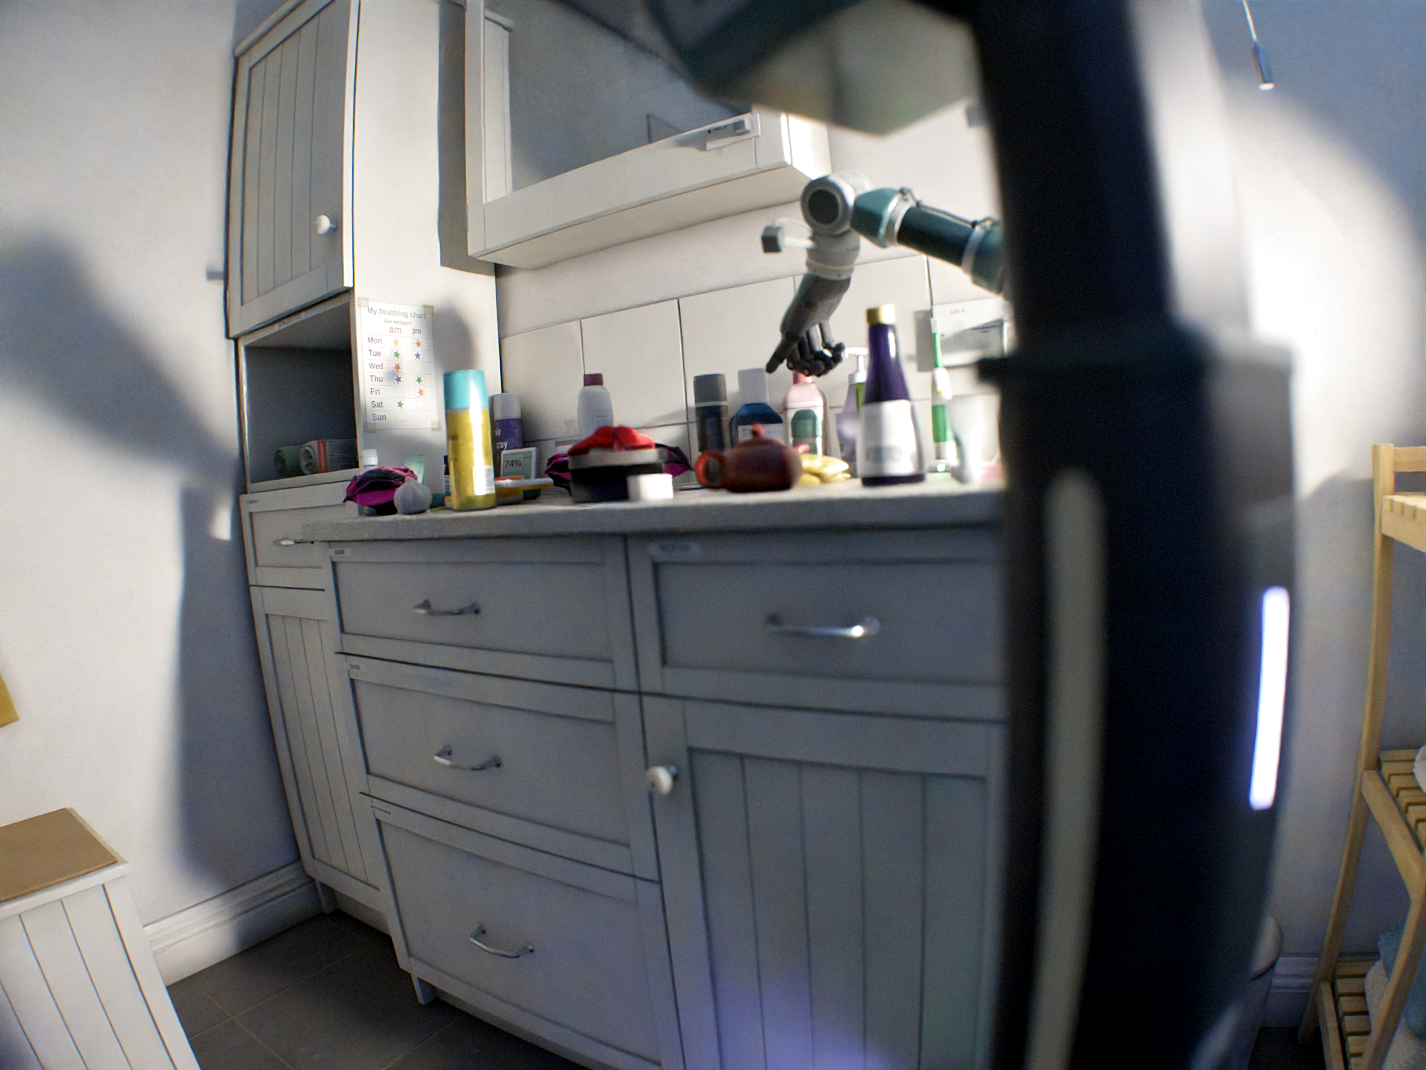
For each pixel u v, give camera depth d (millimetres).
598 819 880
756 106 404
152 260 1215
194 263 1294
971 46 284
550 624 880
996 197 288
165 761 1224
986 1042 661
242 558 1401
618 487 878
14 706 980
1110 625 253
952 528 638
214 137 1301
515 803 949
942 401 977
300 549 1286
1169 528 236
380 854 1122
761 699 746
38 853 763
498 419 1382
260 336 1324
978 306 1008
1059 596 270
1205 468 232
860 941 727
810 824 742
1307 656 851
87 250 1097
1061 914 276
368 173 1167
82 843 812
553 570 868
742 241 1191
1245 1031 710
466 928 1046
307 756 1370
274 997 1151
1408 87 682
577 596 855
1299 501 284
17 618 999
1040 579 277
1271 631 260
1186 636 237
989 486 603
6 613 982
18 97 921
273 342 1380
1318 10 725
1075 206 256
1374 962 769
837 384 1134
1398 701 788
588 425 1040
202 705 1304
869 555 677
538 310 1409
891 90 388
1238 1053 712
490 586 922
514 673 910
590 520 790
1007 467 287
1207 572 234
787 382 1172
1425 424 746
